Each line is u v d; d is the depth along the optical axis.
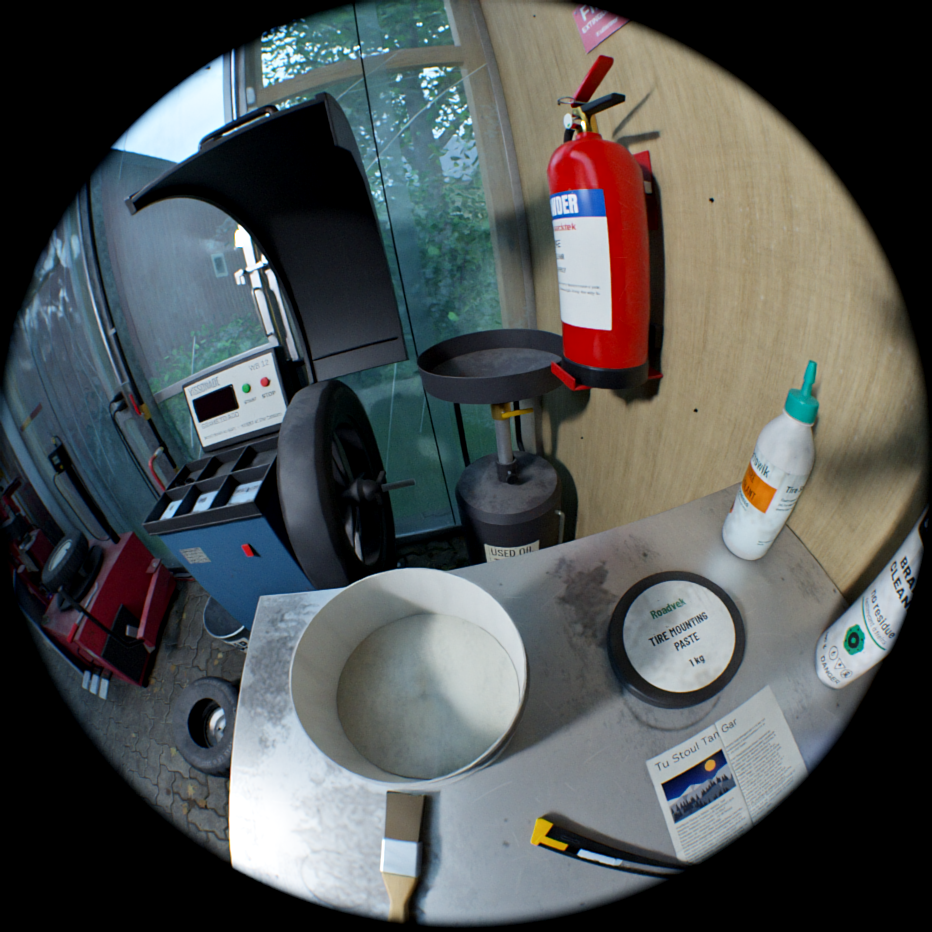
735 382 0.330
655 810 0.102
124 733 0.552
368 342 0.891
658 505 0.585
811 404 0.157
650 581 0.253
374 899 0.064
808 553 0.218
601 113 0.326
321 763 0.164
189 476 0.772
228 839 0.349
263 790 0.133
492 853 0.102
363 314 0.851
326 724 0.135
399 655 0.191
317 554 0.573
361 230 0.661
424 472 1.881
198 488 0.675
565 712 0.188
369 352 0.901
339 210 0.583
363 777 0.091
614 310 0.397
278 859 0.079
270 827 0.104
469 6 0.322
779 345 0.239
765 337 0.257
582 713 0.184
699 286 0.340
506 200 0.853
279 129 0.242
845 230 0.092
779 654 0.157
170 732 0.667
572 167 0.299
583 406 0.868
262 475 0.689
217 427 0.837
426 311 2.030
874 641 0.070
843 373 0.159
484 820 0.126
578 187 0.314
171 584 1.302
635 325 0.407
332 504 0.584
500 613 0.167
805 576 0.201
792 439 0.177
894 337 0.084
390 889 0.071
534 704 0.198
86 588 0.740
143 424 0.870
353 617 0.192
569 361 0.491
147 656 0.914
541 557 0.314
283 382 0.827
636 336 0.417
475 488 0.989
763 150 0.128
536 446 1.351
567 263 0.400
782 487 0.191
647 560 0.284
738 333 0.299
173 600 1.304
